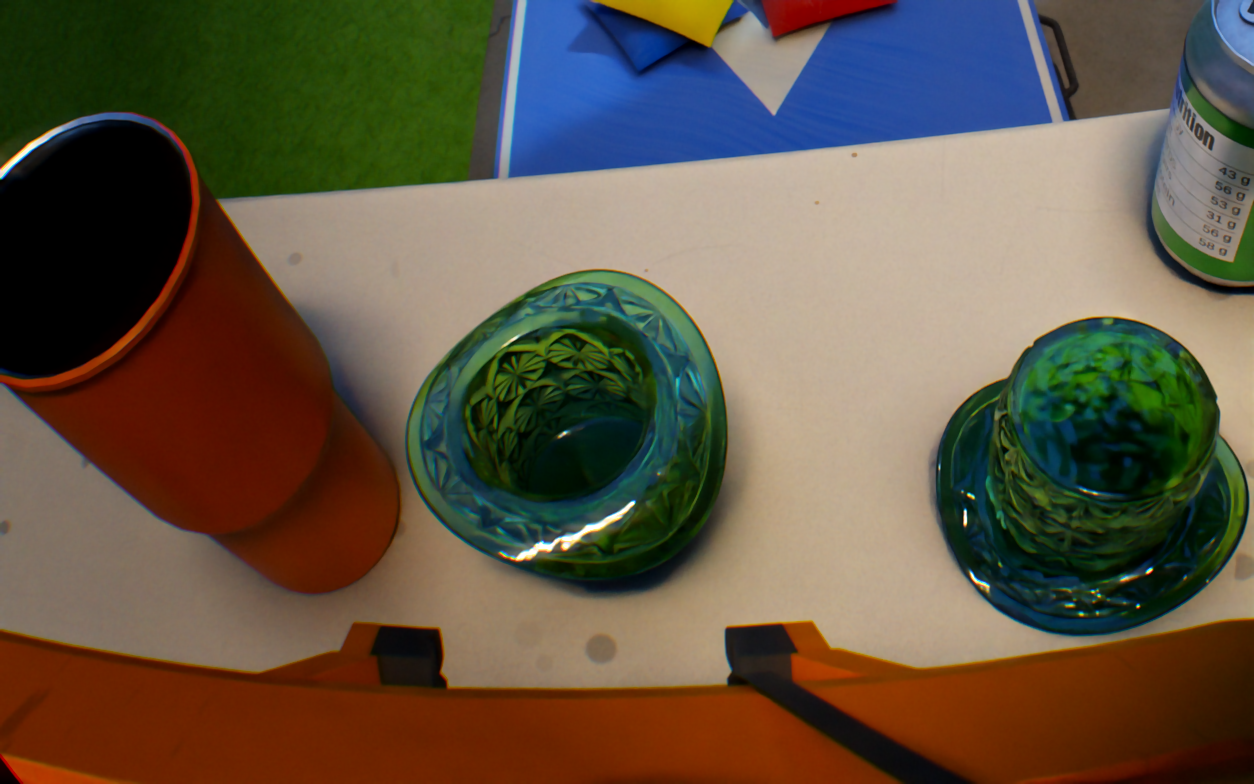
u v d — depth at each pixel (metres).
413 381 0.395
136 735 0.083
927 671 0.138
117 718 0.085
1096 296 0.445
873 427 0.401
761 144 1.223
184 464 0.247
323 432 0.299
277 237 0.432
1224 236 0.417
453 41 1.594
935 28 1.354
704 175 0.474
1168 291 0.448
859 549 0.368
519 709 0.114
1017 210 0.472
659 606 0.347
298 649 0.313
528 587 0.345
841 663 0.158
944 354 0.424
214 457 0.254
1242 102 0.373
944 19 1.365
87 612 0.301
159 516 0.266
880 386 0.413
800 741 0.114
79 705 0.084
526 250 0.442
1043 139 0.498
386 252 0.434
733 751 0.110
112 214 0.280
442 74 1.549
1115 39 1.567
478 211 0.452
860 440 0.397
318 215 0.442
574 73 1.275
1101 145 0.497
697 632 0.342
